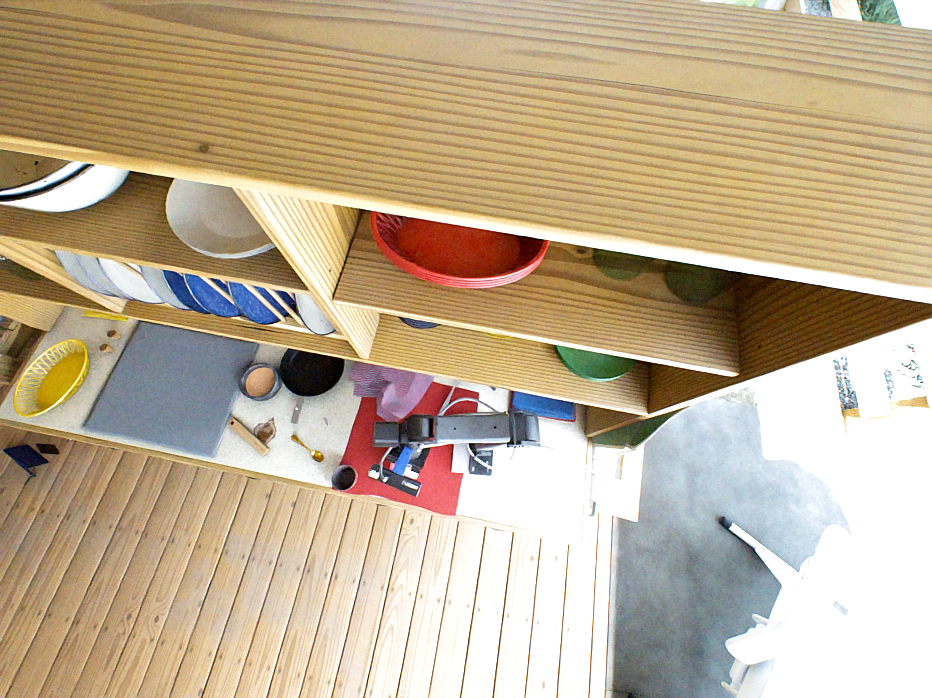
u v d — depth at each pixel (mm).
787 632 1201
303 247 501
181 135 324
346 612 1858
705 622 1860
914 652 1278
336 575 1913
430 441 846
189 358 1357
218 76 350
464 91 347
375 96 343
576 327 608
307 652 1800
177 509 2011
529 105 341
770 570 1942
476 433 853
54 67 352
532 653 1809
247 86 346
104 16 378
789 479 2099
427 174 312
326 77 351
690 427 2193
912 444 2178
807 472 2113
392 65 358
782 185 312
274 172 311
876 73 362
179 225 594
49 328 1389
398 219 678
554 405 1295
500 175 313
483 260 619
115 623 1832
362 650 1805
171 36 369
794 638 1194
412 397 1318
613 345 598
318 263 553
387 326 930
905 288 284
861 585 1266
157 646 1802
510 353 909
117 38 367
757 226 298
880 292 294
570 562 1945
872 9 3374
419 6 390
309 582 1901
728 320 615
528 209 301
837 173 317
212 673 1768
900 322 377
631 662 1801
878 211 304
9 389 1315
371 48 366
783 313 526
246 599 1873
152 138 323
